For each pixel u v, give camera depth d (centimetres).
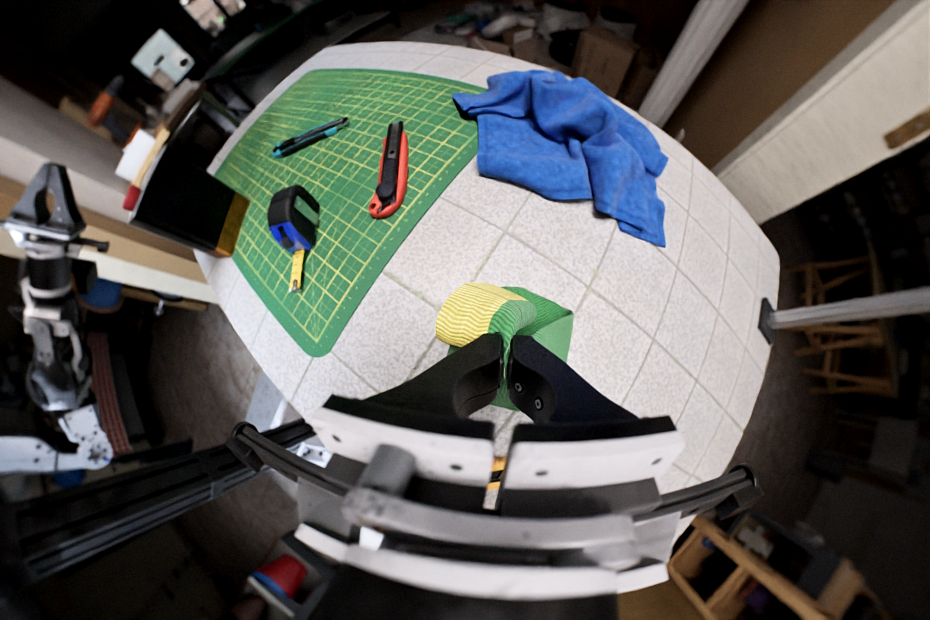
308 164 30.0
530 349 9.9
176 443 95.4
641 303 22.2
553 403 7.0
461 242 25.5
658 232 22.4
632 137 21.7
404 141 26.7
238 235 30.2
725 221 21.1
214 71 79.5
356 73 33.3
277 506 96.7
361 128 29.6
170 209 16.2
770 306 16.8
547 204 24.9
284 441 39.8
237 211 28.8
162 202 14.6
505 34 83.1
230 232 28.3
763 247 18.9
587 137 22.1
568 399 6.7
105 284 29.1
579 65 88.6
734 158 19.6
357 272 26.1
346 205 27.6
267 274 28.0
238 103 133.4
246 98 105.2
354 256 26.4
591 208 24.3
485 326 11.9
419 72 31.1
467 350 10.1
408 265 25.8
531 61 109.4
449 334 13.1
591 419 5.7
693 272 21.4
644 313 22.0
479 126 26.2
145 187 11.5
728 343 19.2
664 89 47.0
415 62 32.0
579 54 80.8
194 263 46.4
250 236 29.7
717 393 18.6
